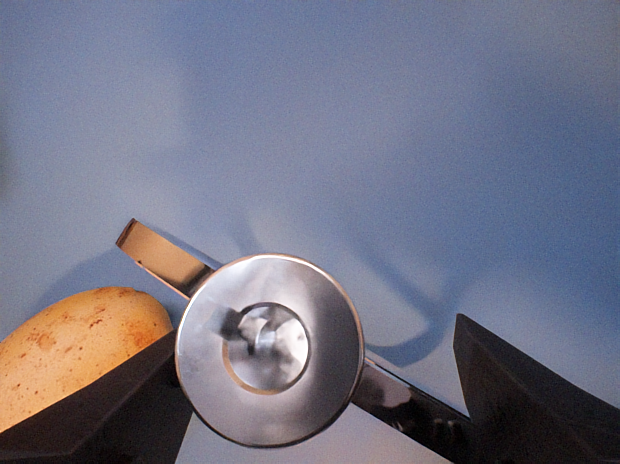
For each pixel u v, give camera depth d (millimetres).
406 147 259
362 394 107
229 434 74
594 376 228
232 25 284
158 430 97
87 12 297
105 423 79
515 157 253
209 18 287
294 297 77
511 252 243
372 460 231
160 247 127
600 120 252
